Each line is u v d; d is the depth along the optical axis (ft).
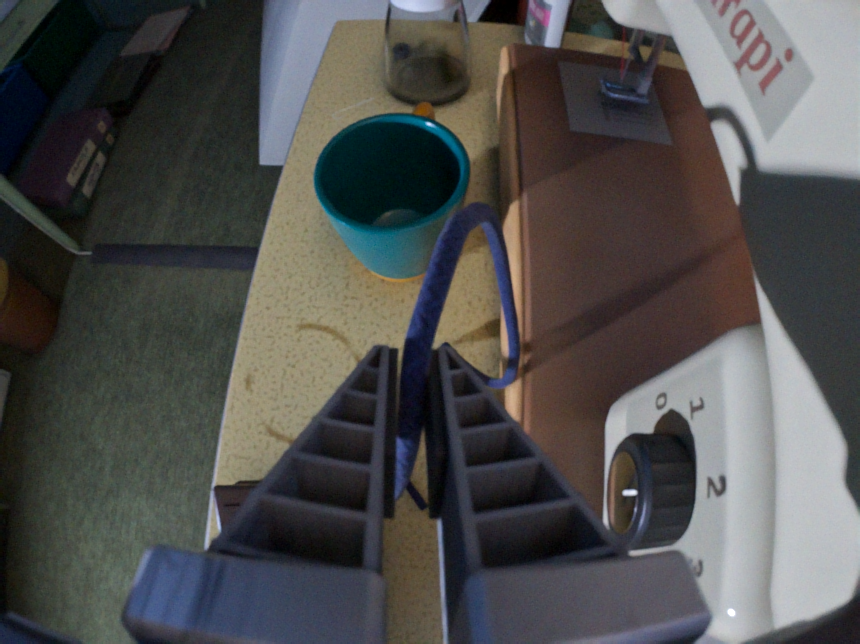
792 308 0.289
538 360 0.771
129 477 3.326
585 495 0.693
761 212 0.330
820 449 0.240
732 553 0.308
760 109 0.311
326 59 1.372
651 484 0.392
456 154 0.866
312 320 1.067
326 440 0.245
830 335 0.242
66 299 3.920
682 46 0.447
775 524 0.284
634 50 0.791
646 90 0.901
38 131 4.900
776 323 0.312
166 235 4.075
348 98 1.299
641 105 0.959
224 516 0.766
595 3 1.905
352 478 0.211
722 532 0.327
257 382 1.024
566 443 0.723
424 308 0.302
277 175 4.219
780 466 0.291
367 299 1.078
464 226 0.332
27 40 5.065
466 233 0.333
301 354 1.041
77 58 5.447
